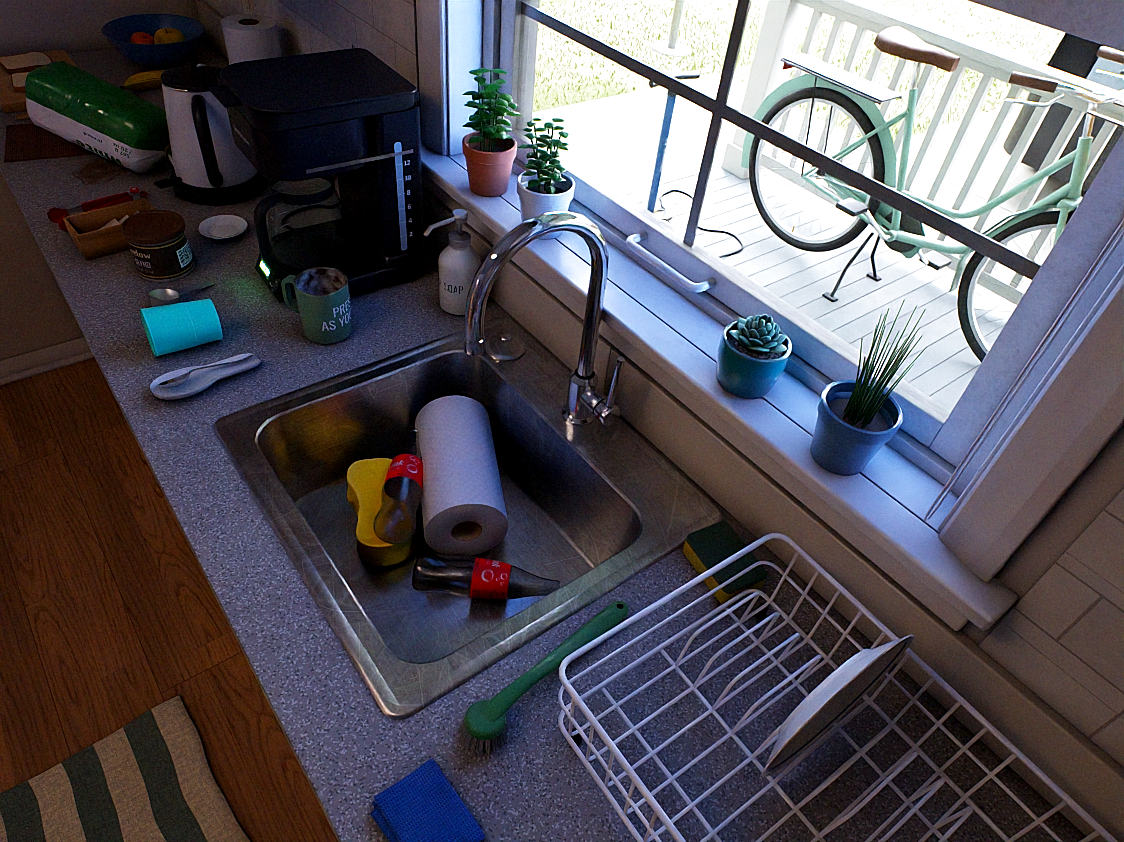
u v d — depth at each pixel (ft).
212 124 4.608
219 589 2.882
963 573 2.470
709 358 3.173
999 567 2.396
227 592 2.876
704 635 2.934
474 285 2.782
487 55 4.009
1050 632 2.382
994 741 2.671
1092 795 2.434
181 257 4.223
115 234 4.333
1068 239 2.163
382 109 3.698
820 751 2.644
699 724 2.673
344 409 3.796
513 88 4.015
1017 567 2.405
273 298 4.227
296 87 3.627
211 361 3.804
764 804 2.496
